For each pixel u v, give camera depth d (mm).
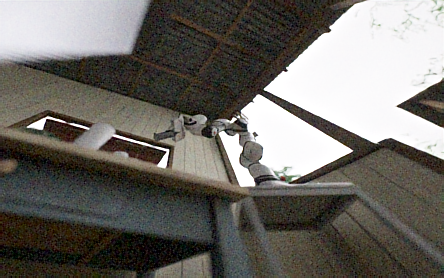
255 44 1751
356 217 586
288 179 11938
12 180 285
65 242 420
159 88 2045
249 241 883
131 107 1821
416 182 512
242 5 1508
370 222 551
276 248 760
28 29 108
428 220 460
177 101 2199
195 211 371
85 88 1810
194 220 350
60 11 124
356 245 551
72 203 288
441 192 465
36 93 1368
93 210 291
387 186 560
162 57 1793
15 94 1251
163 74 1937
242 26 1631
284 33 1699
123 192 344
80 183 327
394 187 545
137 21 277
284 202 547
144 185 382
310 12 1582
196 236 321
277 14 1568
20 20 101
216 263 297
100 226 277
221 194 422
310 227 646
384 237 510
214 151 1636
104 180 353
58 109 1286
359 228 565
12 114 1056
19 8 97
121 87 2015
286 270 683
